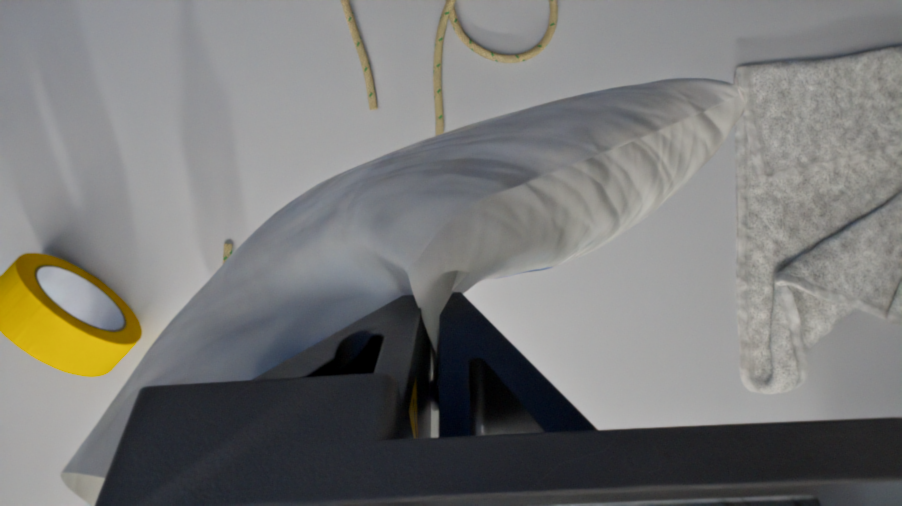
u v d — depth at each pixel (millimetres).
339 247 137
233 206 613
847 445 70
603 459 71
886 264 623
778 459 70
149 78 607
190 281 614
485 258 127
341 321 128
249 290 144
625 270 631
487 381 117
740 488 68
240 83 611
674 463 70
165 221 611
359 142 617
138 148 608
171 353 133
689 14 626
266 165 614
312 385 80
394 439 77
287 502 70
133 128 608
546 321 629
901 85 629
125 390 131
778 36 631
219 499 71
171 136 609
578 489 69
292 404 79
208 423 78
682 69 628
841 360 642
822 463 69
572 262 628
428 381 125
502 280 626
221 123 611
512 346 115
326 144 615
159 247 612
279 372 97
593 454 71
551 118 180
